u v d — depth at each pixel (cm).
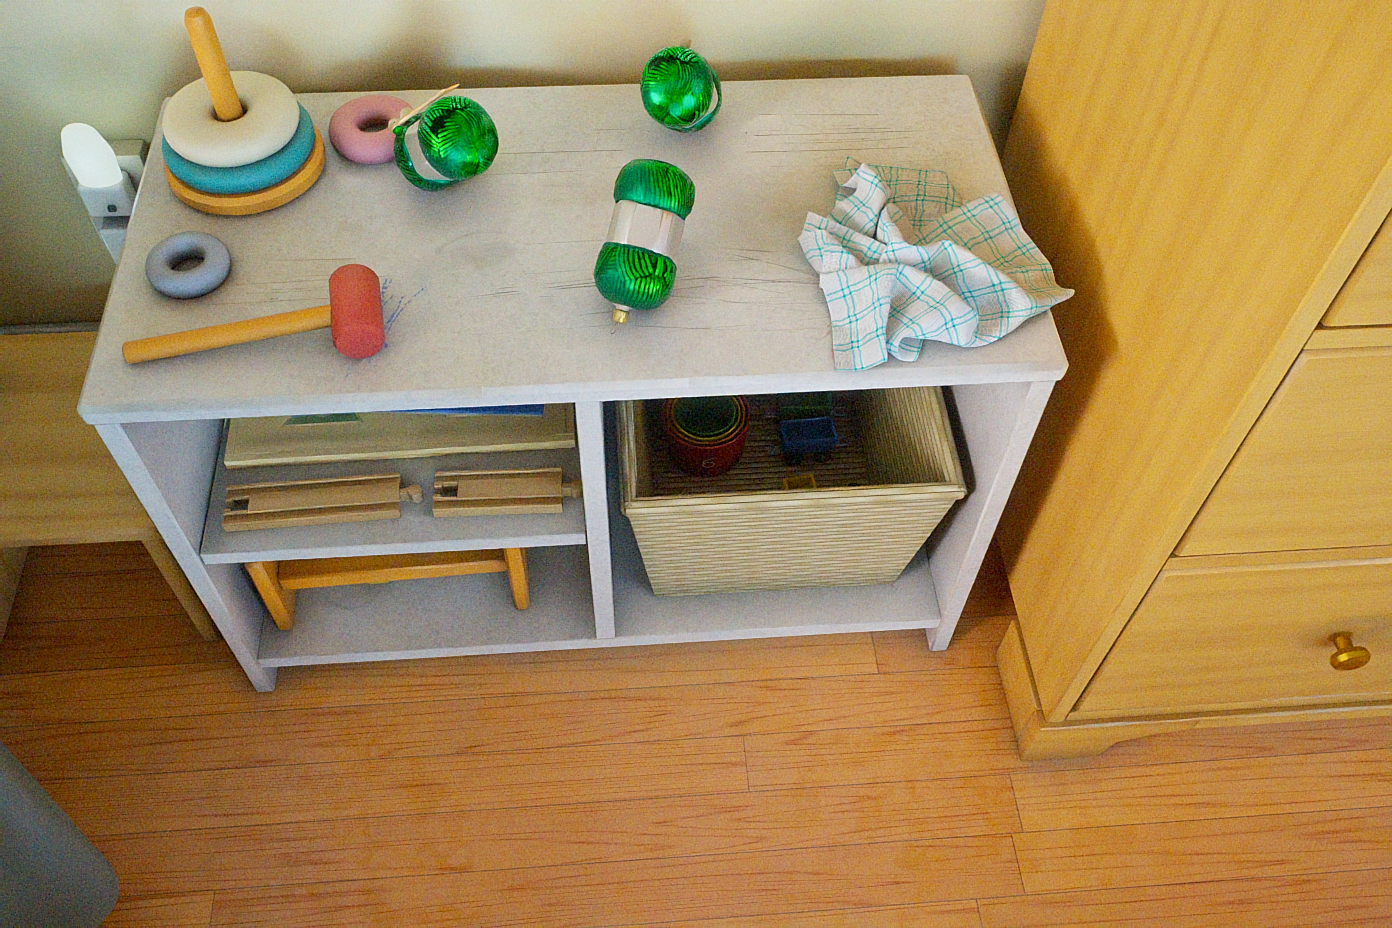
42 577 126.8
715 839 112.4
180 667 121.2
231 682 120.4
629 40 107.0
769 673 122.5
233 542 100.8
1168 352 83.5
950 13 107.4
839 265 90.6
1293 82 66.9
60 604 125.0
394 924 107.2
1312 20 64.8
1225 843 113.4
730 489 126.1
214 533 101.3
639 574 121.0
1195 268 79.1
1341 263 64.7
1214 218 76.3
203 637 122.2
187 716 118.2
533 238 94.1
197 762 115.5
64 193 115.5
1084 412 99.0
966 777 116.6
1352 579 93.7
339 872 109.8
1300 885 111.3
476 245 93.5
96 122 109.4
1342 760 118.6
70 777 114.3
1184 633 99.0
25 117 108.4
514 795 114.4
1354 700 113.7
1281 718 114.0
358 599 118.5
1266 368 71.5
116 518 105.3
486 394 85.4
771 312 90.2
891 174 99.3
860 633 125.4
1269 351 70.7
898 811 114.4
